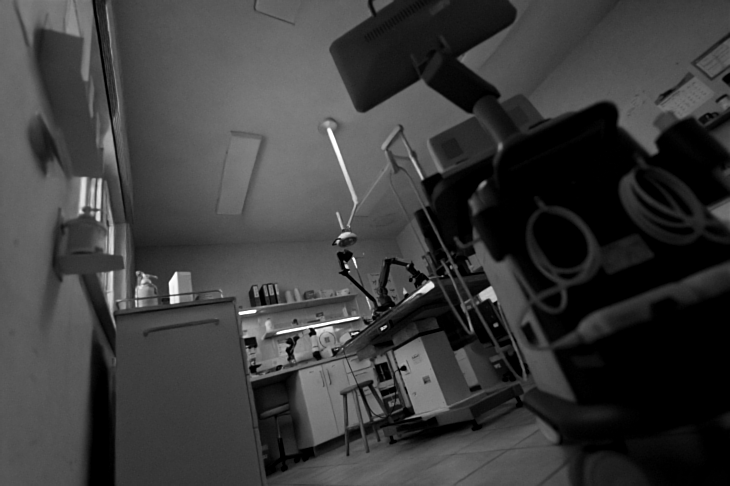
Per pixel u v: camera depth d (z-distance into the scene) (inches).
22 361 22.79
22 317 23.13
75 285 38.77
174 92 102.06
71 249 32.20
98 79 72.81
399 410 153.47
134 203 136.02
